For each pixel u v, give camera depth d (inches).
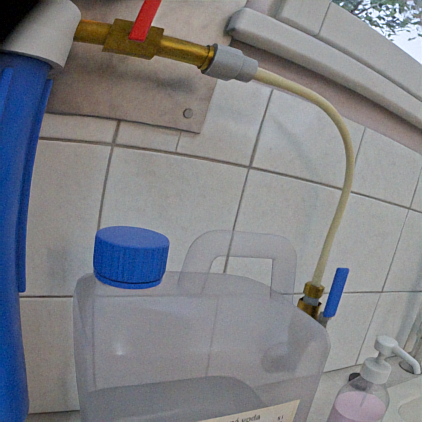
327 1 14.78
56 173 9.53
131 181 11.66
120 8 7.90
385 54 18.80
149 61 9.73
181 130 11.90
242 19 10.32
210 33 10.55
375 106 17.94
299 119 15.16
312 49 12.70
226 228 15.27
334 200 18.60
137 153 11.34
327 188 17.96
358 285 22.80
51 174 9.41
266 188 15.71
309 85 14.94
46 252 10.33
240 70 9.35
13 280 7.15
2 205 5.88
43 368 11.58
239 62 9.05
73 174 10.00
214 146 13.25
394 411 21.14
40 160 8.90
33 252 9.94
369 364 15.59
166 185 12.67
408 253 24.97
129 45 6.90
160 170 12.24
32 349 11.00
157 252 7.84
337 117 13.01
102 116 9.63
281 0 14.02
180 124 11.71
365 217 20.65
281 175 16.00
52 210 9.95
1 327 6.74
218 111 12.65
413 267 26.14
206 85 11.59
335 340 23.63
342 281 16.99
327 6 14.96
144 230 8.71
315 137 16.14
